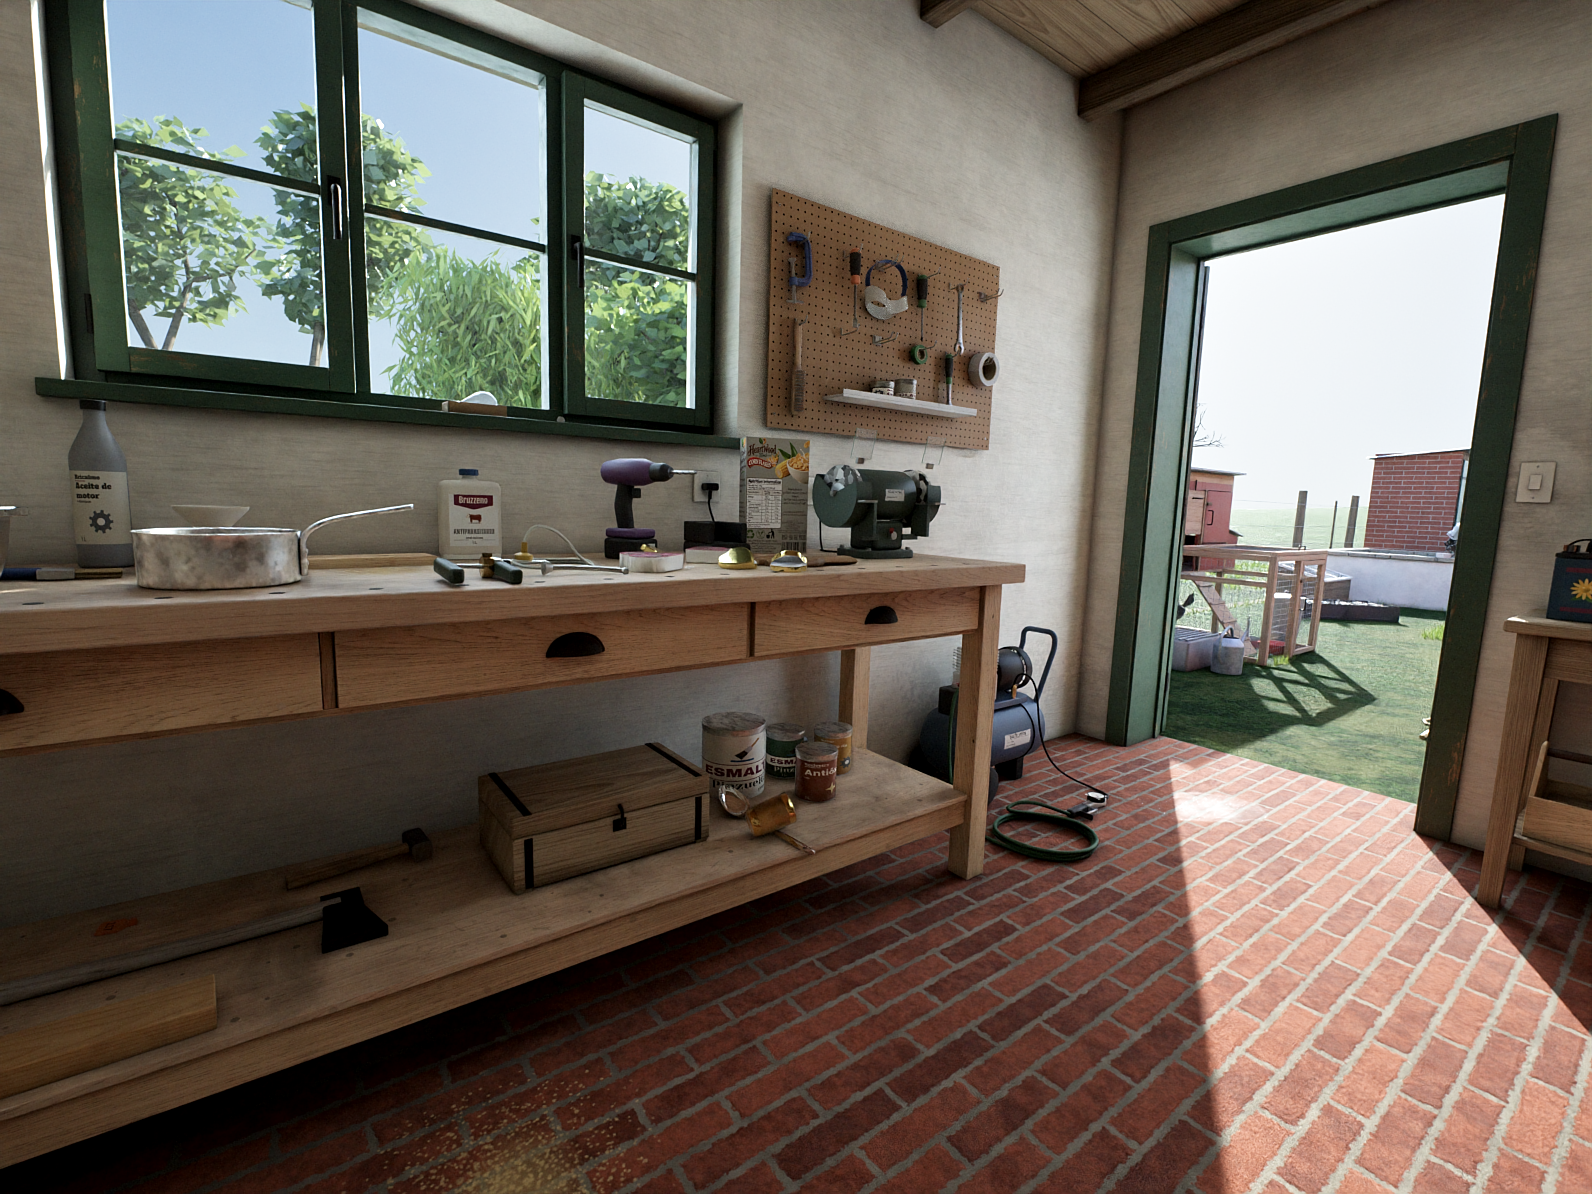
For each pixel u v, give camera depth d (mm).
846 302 2228
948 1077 1301
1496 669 2199
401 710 1637
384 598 1015
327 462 1493
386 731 1623
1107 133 2962
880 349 2335
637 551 1654
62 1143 923
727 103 1963
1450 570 8296
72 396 1232
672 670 1388
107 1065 956
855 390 2166
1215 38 2416
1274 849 2230
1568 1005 1524
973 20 2433
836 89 2135
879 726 2580
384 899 1379
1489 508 2182
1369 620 7351
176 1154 1094
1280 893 1968
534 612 1145
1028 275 2768
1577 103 1988
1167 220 2905
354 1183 1061
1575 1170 1128
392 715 1627
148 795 1383
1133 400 3062
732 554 1543
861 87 2189
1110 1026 1441
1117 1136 1184
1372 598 8905
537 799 1477
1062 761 2971
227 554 995
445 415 1589
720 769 1885
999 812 2454
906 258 2354
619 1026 1405
